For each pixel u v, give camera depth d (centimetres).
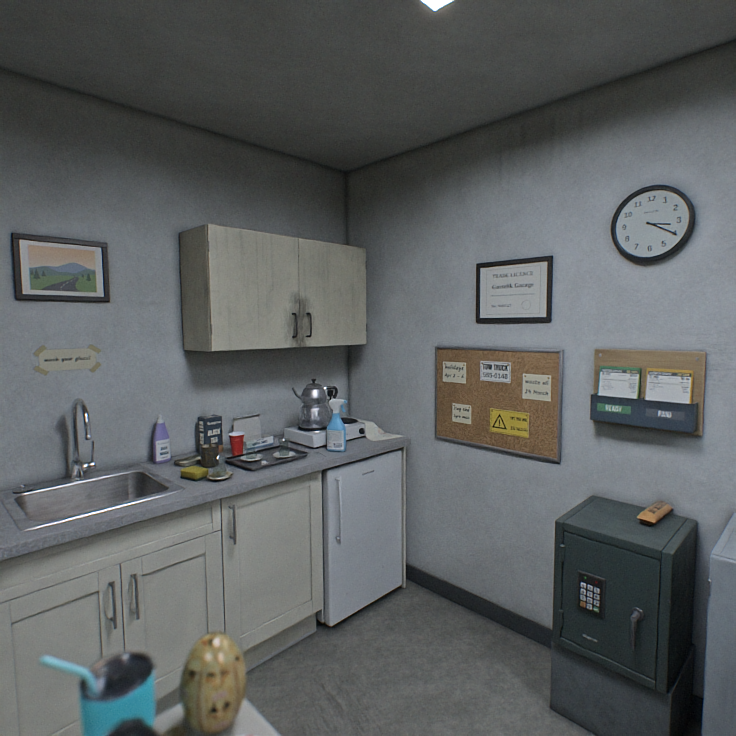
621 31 162.1
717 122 172.5
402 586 282.9
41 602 152.0
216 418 242.2
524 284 227.7
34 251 193.3
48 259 196.8
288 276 246.3
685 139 179.6
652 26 159.5
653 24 158.4
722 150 172.0
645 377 192.6
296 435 259.3
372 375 304.6
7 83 184.9
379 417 302.5
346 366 319.3
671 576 157.8
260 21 155.5
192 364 243.4
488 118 230.0
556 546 185.0
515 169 228.1
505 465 241.5
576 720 185.7
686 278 182.1
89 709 59.6
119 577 168.3
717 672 144.3
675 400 183.8
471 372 250.7
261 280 235.0
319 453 241.7
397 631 242.7
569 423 217.2
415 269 274.7
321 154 277.1
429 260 267.3
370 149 269.7
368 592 258.1
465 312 252.7
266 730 75.4
